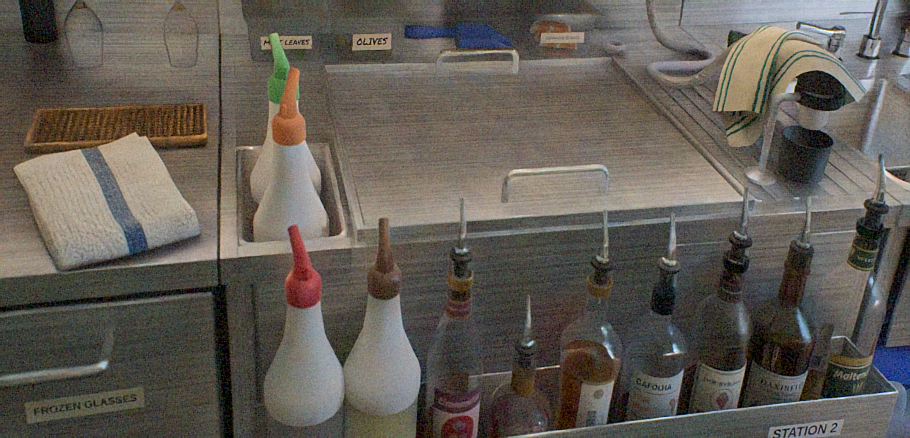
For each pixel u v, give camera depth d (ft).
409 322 3.496
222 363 3.678
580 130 4.194
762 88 4.060
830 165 4.169
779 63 4.030
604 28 5.585
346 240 3.325
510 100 4.488
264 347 3.368
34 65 4.411
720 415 3.640
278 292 3.286
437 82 4.611
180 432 3.425
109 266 3.084
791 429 3.773
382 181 3.634
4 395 3.174
